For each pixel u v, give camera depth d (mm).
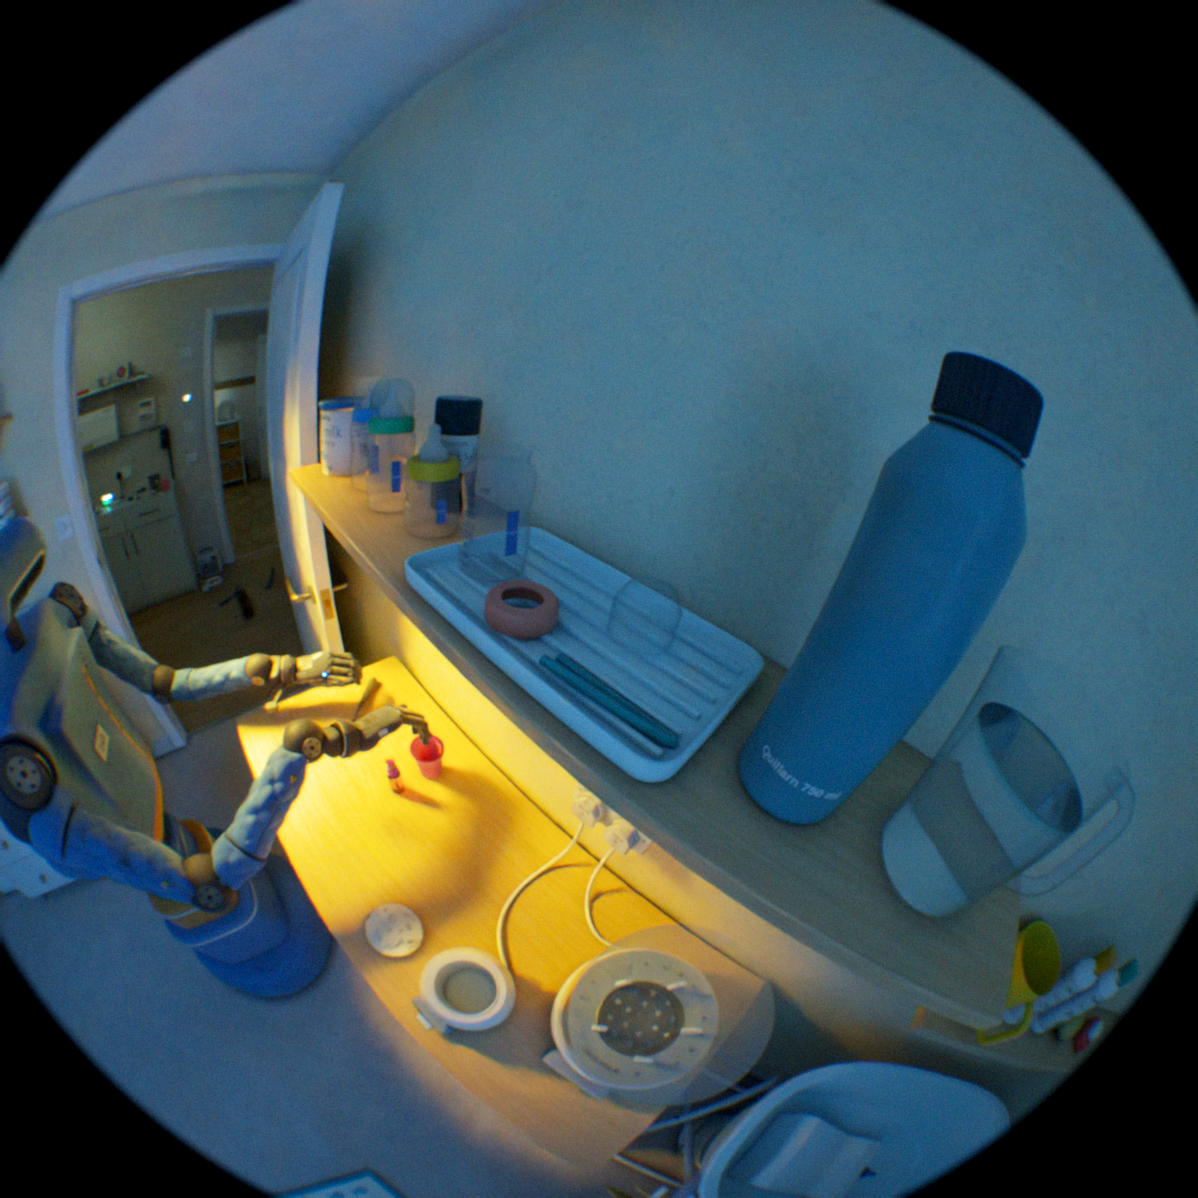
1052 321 111
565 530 502
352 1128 335
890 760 273
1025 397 89
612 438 415
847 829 216
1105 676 146
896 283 188
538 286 403
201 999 488
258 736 712
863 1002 368
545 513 516
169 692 618
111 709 437
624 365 374
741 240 249
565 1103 283
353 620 1338
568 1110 272
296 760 477
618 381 386
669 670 319
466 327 506
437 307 536
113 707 451
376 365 722
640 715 271
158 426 1657
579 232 340
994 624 221
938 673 146
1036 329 125
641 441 393
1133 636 121
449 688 897
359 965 414
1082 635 162
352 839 602
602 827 665
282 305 706
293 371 640
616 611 375
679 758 231
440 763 746
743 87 149
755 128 176
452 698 905
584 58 195
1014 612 206
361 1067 563
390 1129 384
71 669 309
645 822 219
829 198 183
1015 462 105
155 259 456
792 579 336
